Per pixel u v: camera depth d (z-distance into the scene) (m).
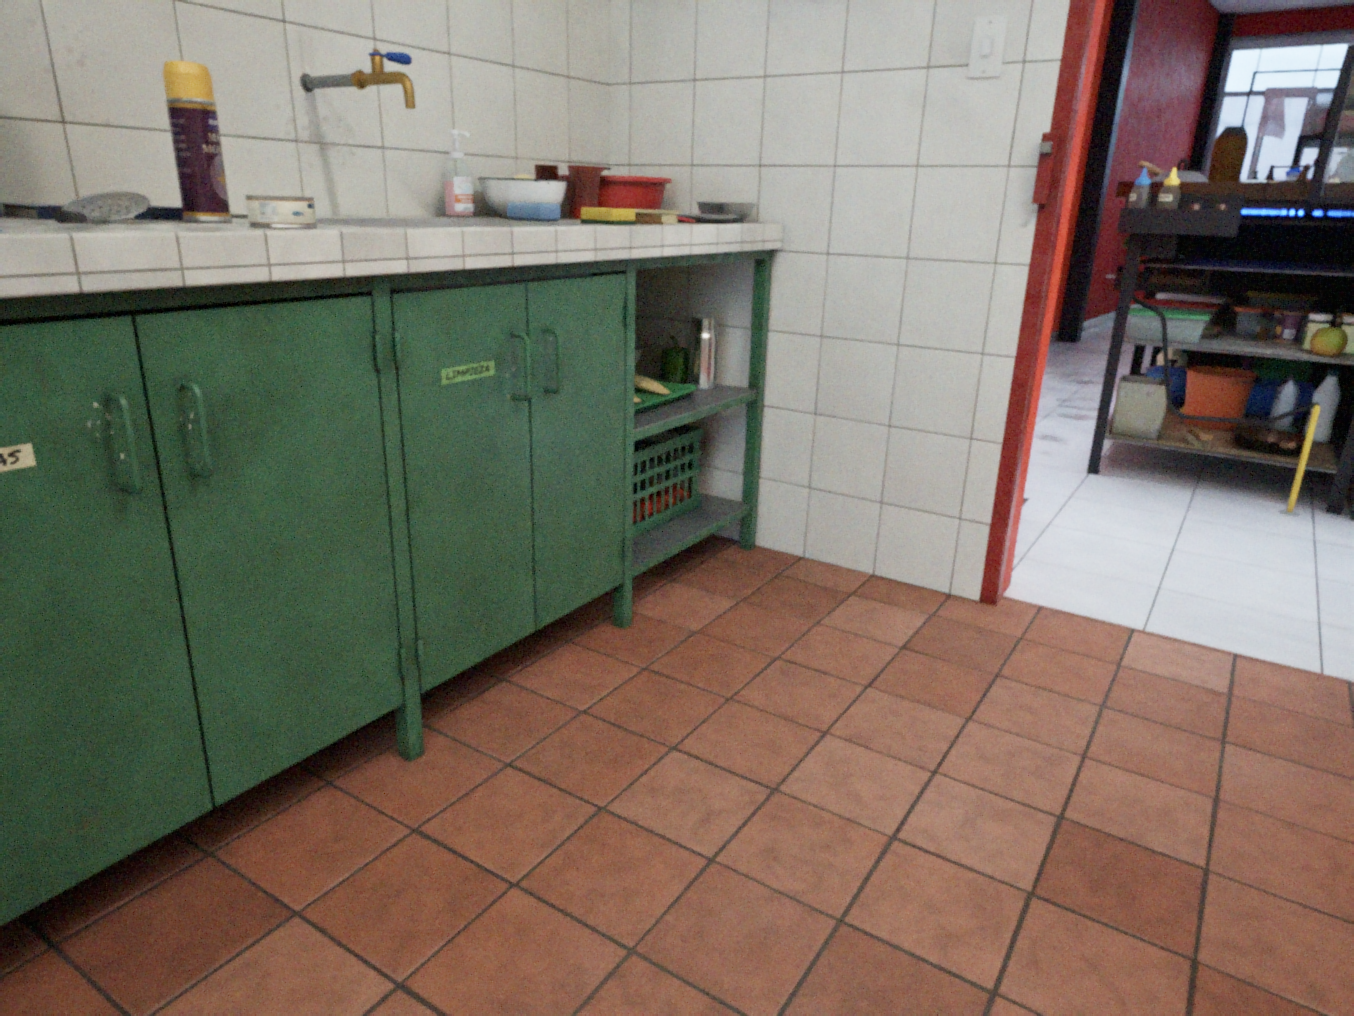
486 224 1.899
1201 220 2.878
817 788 1.512
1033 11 1.855
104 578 1.060
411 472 1.422
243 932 1.192
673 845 1.370
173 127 1.268
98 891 1.257
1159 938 1.225
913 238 2.102
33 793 1.043
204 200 1.297
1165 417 3.645
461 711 1.707
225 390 1.138
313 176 1.767
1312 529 2.823
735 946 1.189
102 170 1.458
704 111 2.309
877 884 1.305
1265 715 1.774
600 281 1.726
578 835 1.386
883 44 2.030
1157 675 1.918
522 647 1.954
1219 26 8.708
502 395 1.558
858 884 1.304
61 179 1.413
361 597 1.386
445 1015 1.083
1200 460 3.567
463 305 1.445
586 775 1.529
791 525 2.482
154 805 1.171
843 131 2.128
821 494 2.406
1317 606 2.278
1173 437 3.327
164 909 1.228
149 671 1.128
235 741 1.252
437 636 1.543
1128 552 2.592
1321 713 1.788
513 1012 1.086
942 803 1.484
